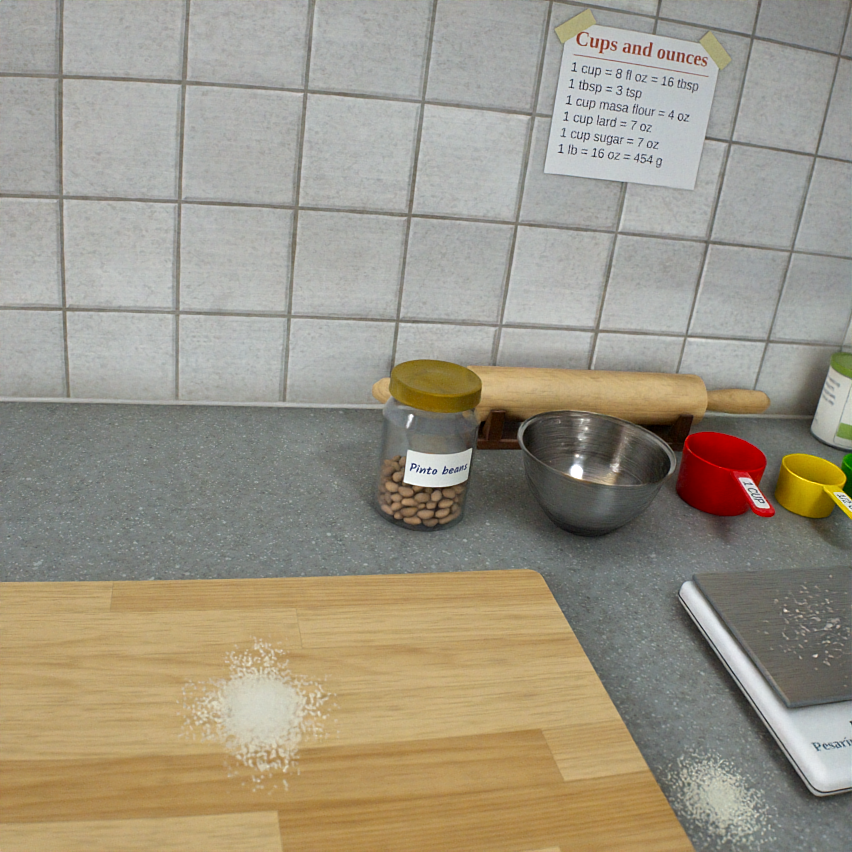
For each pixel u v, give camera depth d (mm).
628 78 858
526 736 533
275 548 706
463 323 943
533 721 546
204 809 451
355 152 838
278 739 503
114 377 885
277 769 484
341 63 797
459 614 635
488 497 823
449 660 588
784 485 870
